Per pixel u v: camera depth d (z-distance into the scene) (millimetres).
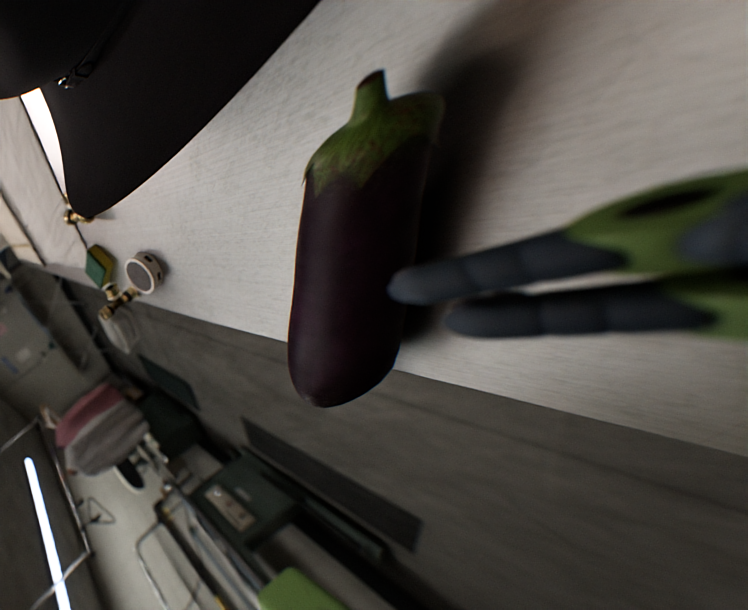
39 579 2382
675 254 76
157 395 3648
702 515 908
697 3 105
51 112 317
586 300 85
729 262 72
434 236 160
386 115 125
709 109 111
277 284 236
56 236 608
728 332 79
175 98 167
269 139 181
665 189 77
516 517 1245
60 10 143
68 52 171
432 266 95
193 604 2801
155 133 181
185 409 3520
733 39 105
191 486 3407
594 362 158
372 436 1438
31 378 4836
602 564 1166
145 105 183
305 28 150
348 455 1670
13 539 2380
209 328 1804
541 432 982
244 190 209
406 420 1247
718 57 107
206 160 217
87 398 2037
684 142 116
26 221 749
